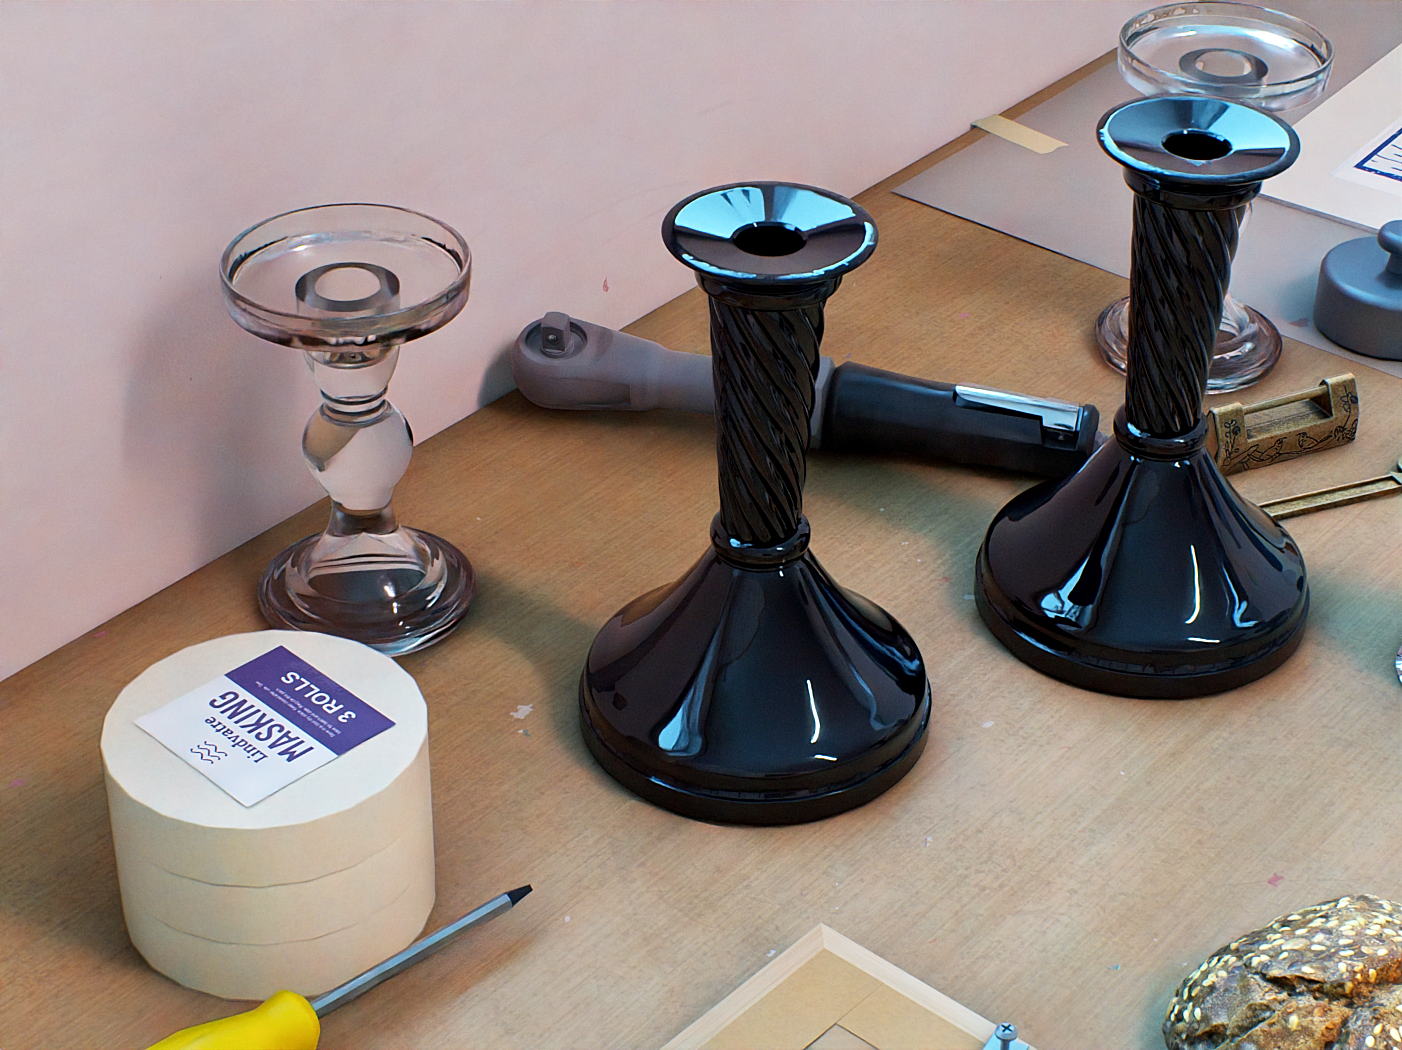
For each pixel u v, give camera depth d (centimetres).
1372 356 121.8
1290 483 113.1
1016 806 95.2
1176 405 99.2
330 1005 84.0
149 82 95.8
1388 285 121.4
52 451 98.7
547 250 117.5
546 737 98.0
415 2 105.1
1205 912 90.7
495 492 111.6
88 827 93.5
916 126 137.8
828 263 86.4
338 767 84.9
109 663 101.4
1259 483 113.1
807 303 87.3
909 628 104.0
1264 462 114.0
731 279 85.5
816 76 129.0
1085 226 132.3
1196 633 99.6
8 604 99.8
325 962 86.0
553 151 115.3
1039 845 93.4
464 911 90.1
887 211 133.5
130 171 96.7
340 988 84.4
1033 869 92.4
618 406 115.1
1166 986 87.6
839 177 133.9
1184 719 99.5
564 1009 86.3
